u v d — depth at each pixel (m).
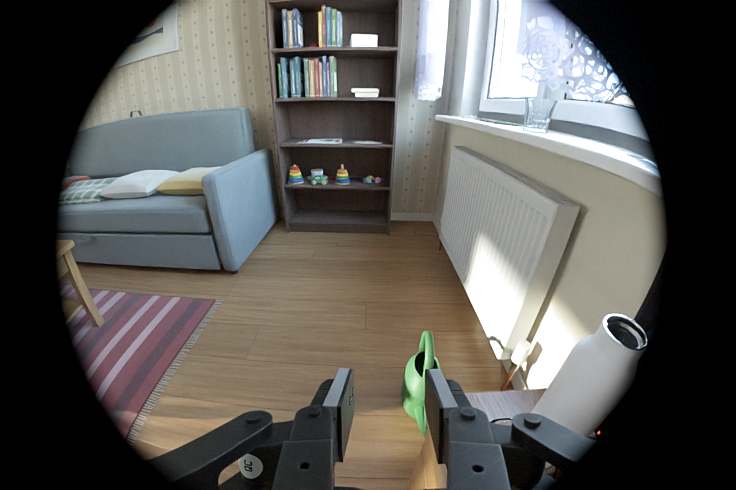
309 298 1.372
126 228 1.388
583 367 0.211
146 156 1.823
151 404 0.818
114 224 1.378
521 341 0.799
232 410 0.839
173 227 1.375
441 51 1.340
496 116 1.373
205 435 0.068
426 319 1.246
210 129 1.735
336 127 1.946
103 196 1.438
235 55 1.737
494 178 0.959
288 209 2.015
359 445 0.759
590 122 0.702
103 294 1.321
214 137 1.760
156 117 1.699
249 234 1.642
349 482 0.666
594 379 0.199
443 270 1.615
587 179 0.621
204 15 1.595
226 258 1.457
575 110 0.763
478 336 1.150
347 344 1.112
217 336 1.128
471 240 1.190
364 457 0.728
